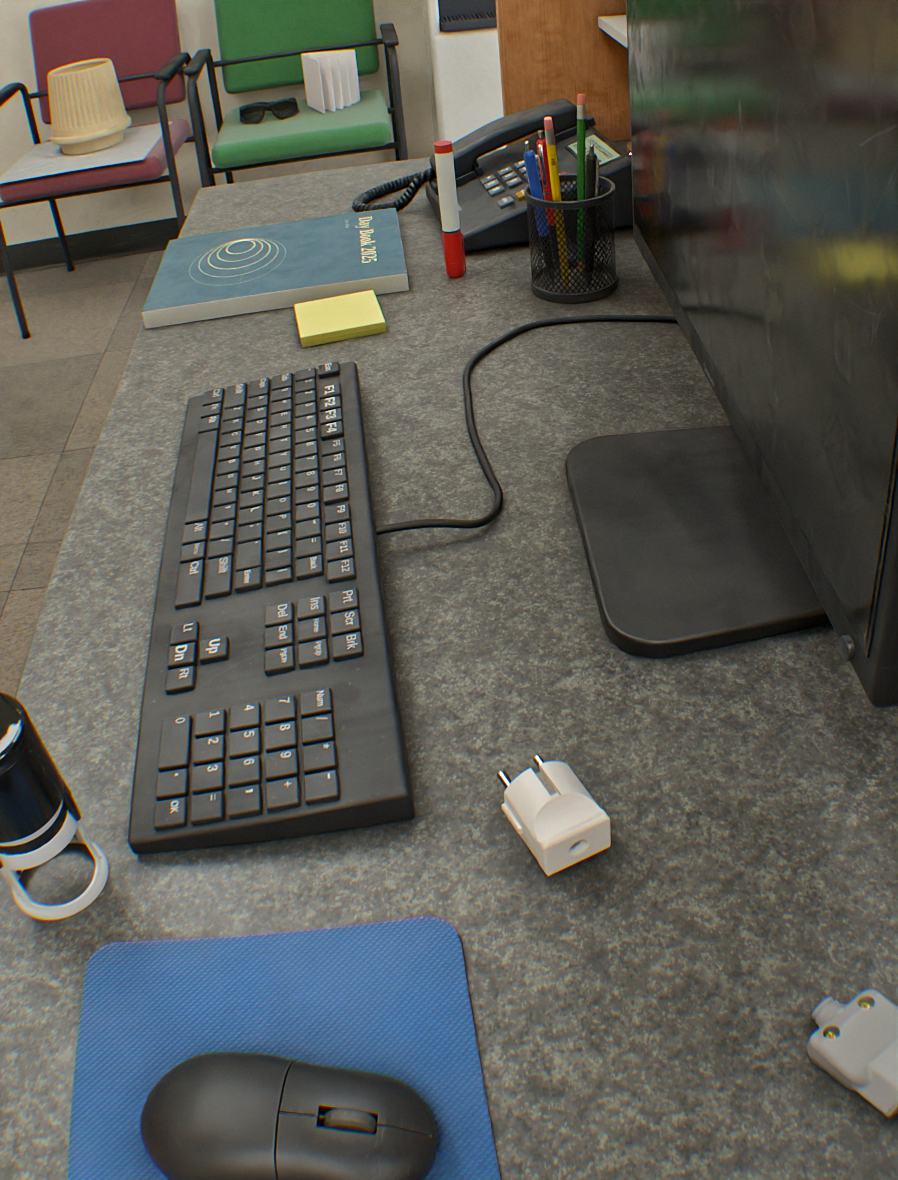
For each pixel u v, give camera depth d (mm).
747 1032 362
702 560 613
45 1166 299
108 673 560
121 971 386
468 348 897
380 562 647
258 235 1125
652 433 739
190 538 644
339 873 442
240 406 788
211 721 502
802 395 444
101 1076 338
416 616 601
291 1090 311
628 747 506
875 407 361
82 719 527
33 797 382
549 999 383
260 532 642
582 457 717
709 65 529
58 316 2873
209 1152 284
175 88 2923
